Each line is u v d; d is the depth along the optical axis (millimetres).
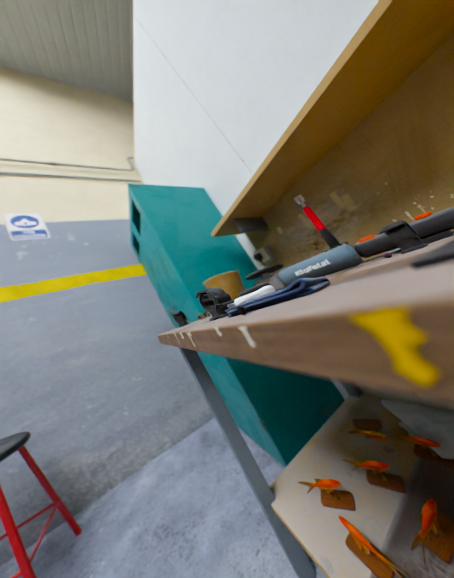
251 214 800
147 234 986
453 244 98
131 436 1082
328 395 867
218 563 543
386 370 57
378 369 59
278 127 665
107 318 1289
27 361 1043
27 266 1233
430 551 327
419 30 319
